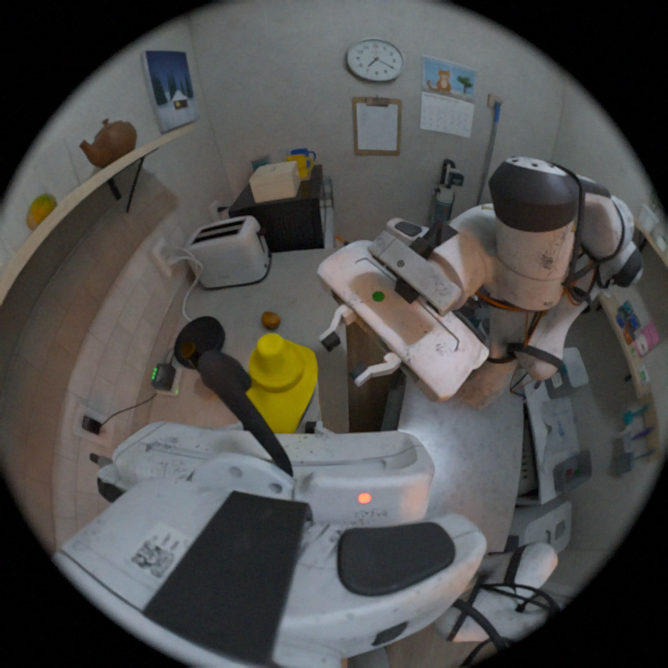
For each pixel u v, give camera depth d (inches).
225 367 2.09
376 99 25.76
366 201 46.05
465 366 7.76
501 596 4.85
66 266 10.27
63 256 9.79
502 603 4.28
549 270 6.16
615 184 11.00
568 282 6.09
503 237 7.20
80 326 12.65
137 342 20.75
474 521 18.32
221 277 28.82
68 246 10.13
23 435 4.56
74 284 11.56
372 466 4.46
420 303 9.02
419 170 38.43
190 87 17.23
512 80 13.89
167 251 23.04
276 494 3.55
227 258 26.27
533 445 33.53
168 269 24.91
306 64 20.04
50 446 7.19
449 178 32.51
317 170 34.72
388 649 17.25
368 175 40.64
